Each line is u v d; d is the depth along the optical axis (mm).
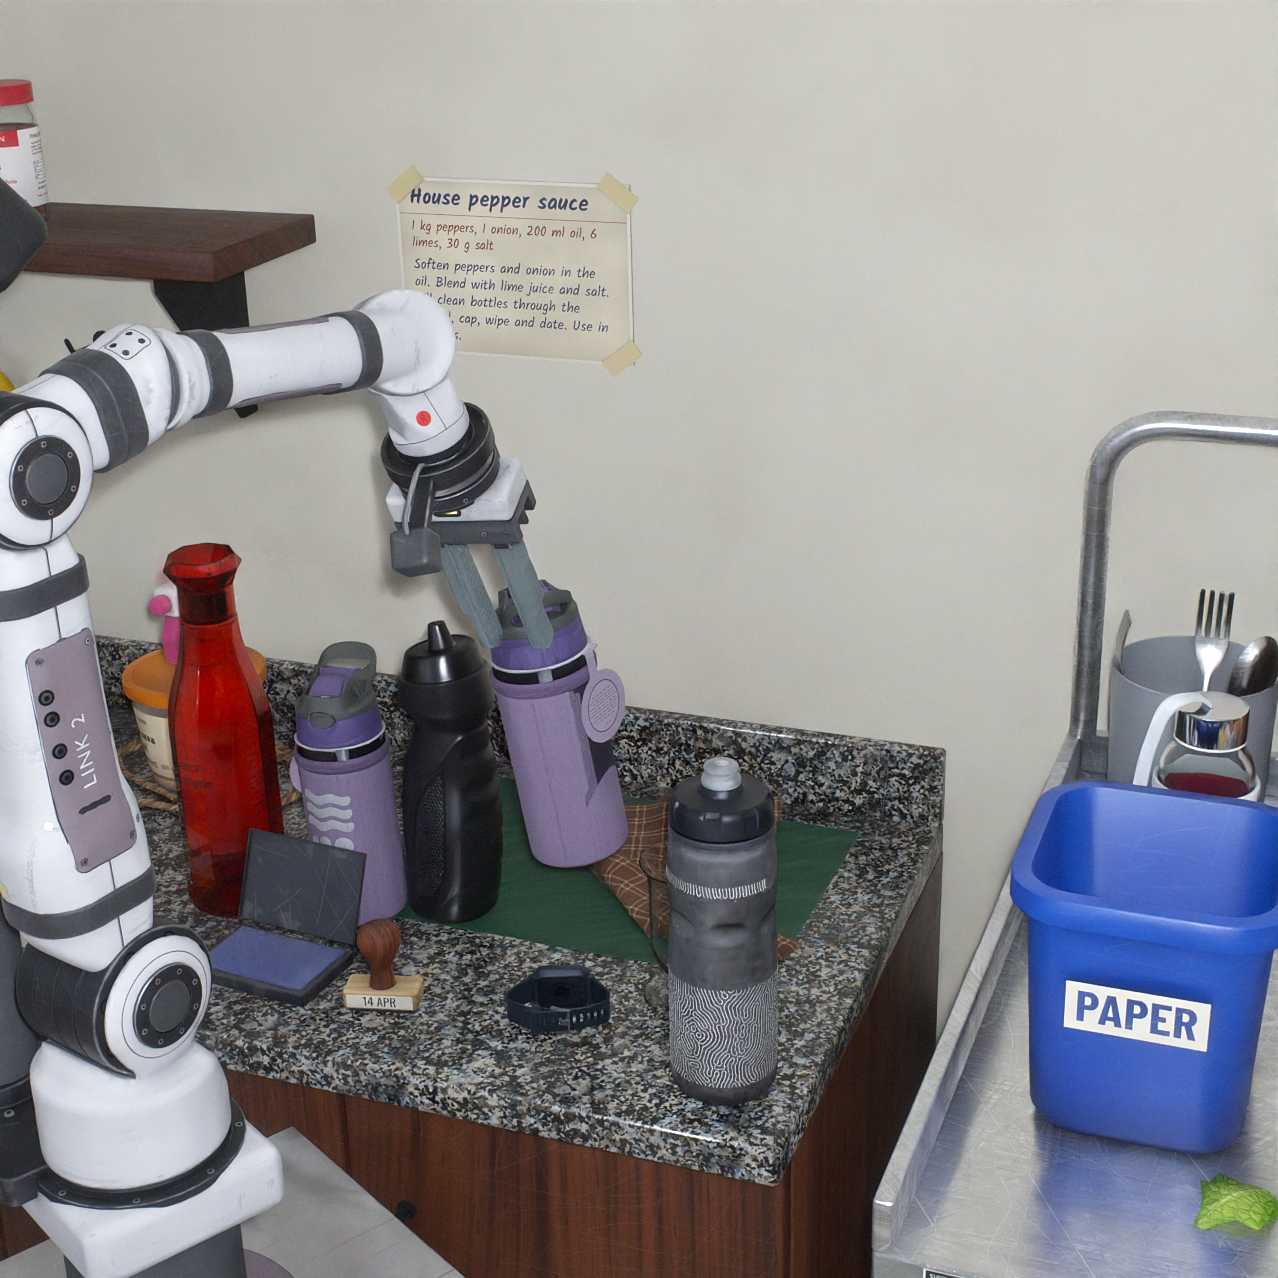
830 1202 1492
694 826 1286
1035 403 1595
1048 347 1574
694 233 1645
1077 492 1609
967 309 1586
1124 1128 1182
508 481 1228
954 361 1606
